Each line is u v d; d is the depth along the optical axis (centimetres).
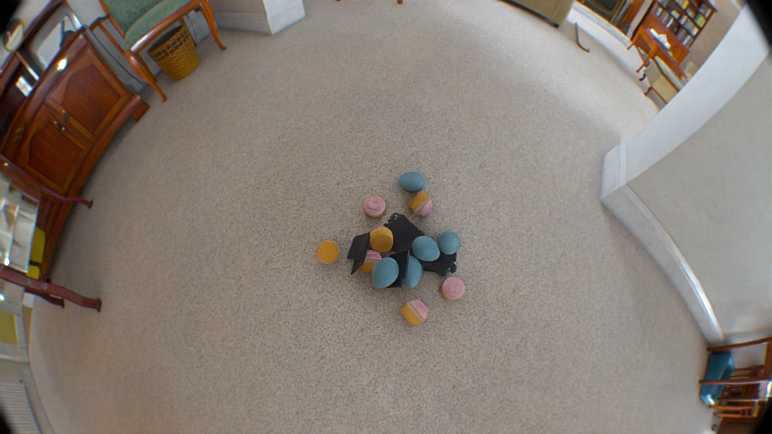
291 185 70.7
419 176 65.3
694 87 21.6
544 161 74.9
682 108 29.0
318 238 65.3
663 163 39.7
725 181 19.4
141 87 100.1
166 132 82.0
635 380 46.0
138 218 67.2
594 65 108.5
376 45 96.5
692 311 49.5
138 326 53.4
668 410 35.1
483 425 47.9
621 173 60.5
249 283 60.8
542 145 77.4
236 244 64.5
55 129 35.7
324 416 49.4
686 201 37.5
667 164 38.5
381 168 72.5
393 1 119.3
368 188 70.3
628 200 59.0
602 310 56.9
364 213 67.7
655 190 47.6
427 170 72.4
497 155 75.0
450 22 108.6
